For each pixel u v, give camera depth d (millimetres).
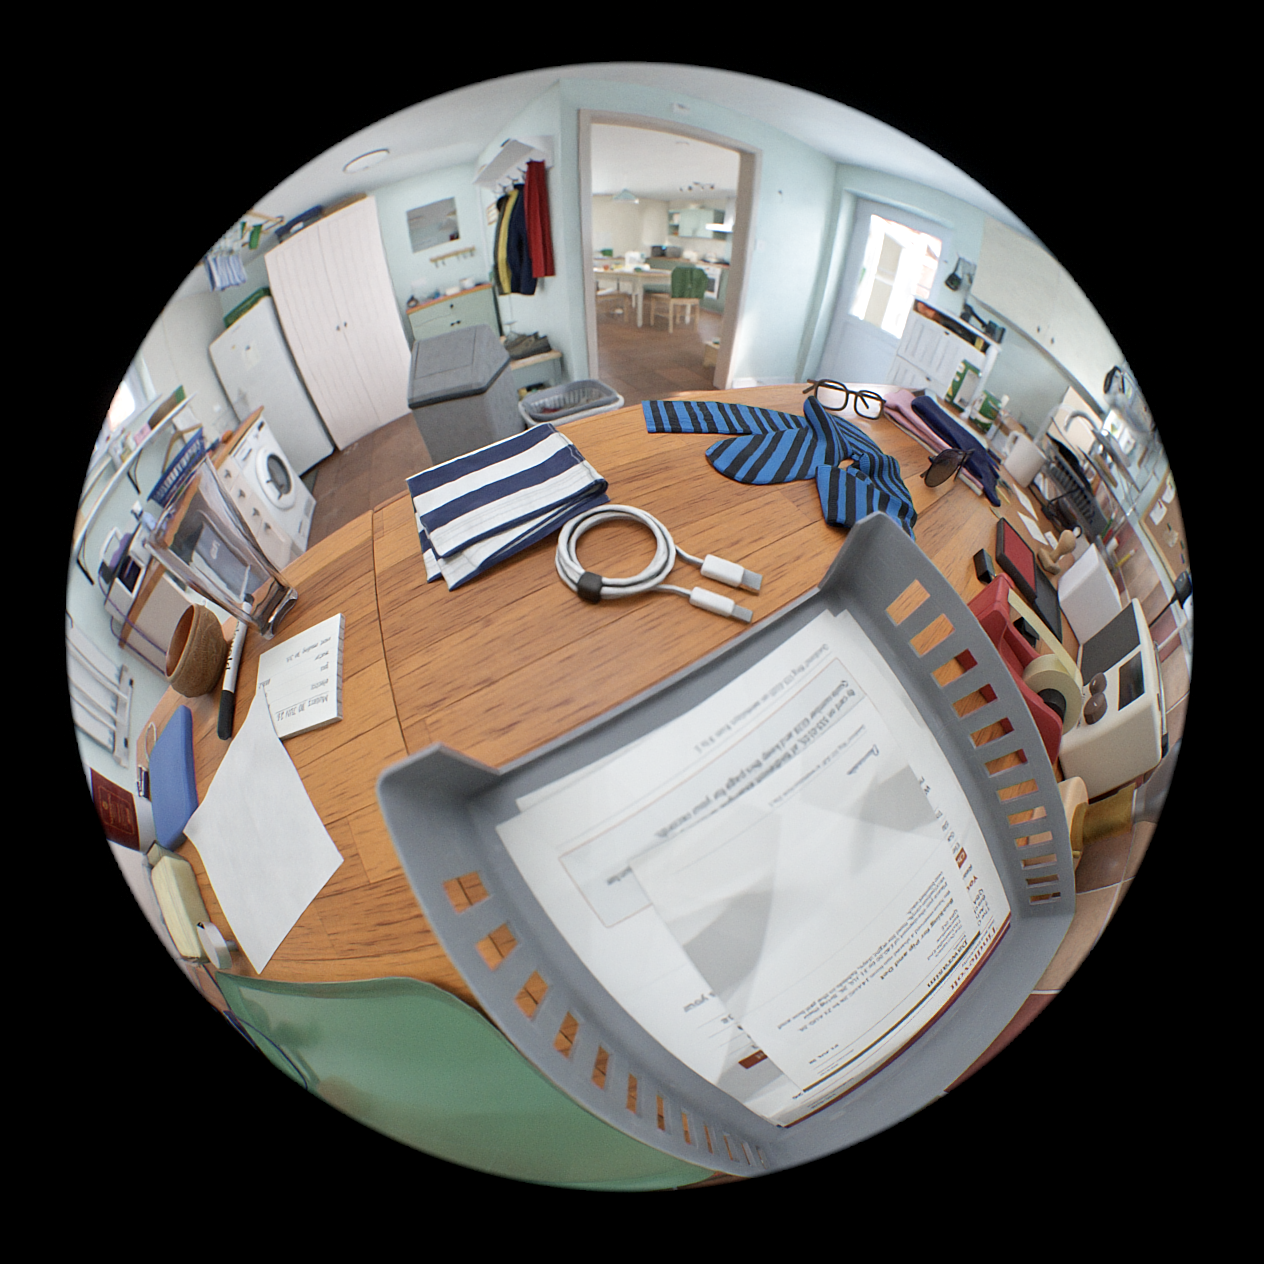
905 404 322
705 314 3941
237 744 135
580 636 183
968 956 65
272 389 1190
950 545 230
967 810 120
